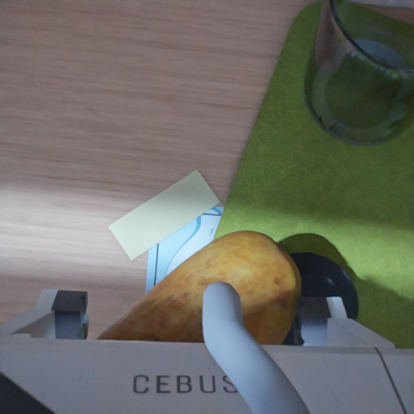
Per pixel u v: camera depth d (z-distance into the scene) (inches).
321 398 8.24
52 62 14.91
